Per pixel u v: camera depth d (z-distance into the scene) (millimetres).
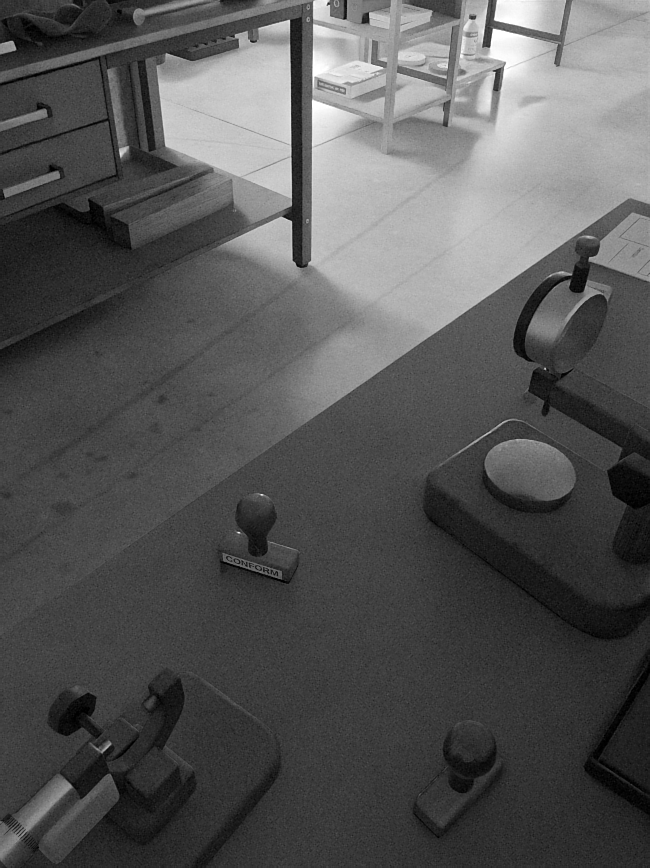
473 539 554
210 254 2603
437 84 3918
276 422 1976
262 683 484
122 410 2002
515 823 423
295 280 2487
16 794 431
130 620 517
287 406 2023
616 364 737
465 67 3708
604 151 3313
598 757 447
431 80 3593
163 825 394
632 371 729
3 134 1595
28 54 1584
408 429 663
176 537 571
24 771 440
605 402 479
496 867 406
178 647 502
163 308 2357
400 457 637
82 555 1649
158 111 2684
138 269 2131
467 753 389
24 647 500
